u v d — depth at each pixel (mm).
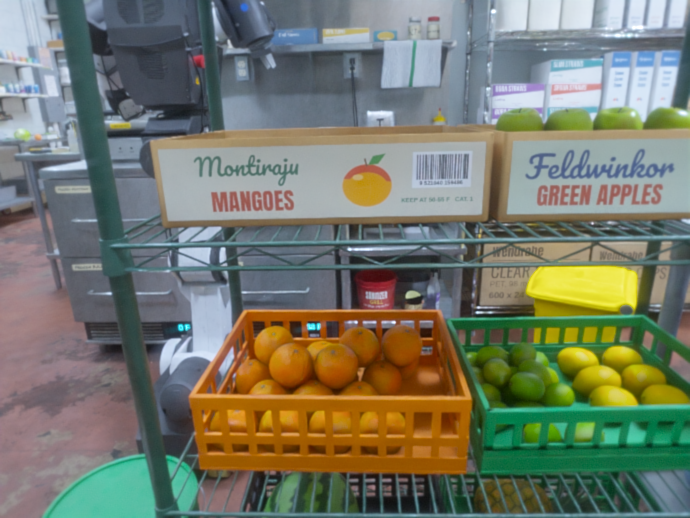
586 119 682
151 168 1217
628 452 647
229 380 811
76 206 1898
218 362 749
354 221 548
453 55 2312
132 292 521
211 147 523
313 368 835
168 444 1356
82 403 1816
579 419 630
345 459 665
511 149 519
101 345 2188
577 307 1742
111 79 1397
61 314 2654
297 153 524
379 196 538
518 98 1957
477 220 546
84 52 437
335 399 633
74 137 2745
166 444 1356
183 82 1198
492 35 1848
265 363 825
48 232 2946
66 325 2511
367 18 2267
